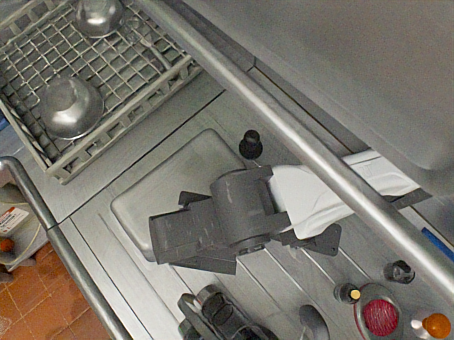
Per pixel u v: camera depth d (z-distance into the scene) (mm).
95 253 817
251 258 779
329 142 875
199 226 406
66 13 1145
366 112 226
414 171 216
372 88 211
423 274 195
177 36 286
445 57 160
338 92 236
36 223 1539
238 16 270
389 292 690
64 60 1060
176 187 768
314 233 637
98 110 950
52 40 1115
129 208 758
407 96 193
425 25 158
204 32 1068
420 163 216
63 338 1480
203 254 509
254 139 808
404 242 200
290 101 935
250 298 743
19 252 1488
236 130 919
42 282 1598
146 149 921
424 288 709
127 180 889
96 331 1483
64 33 1123
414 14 160
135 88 992
